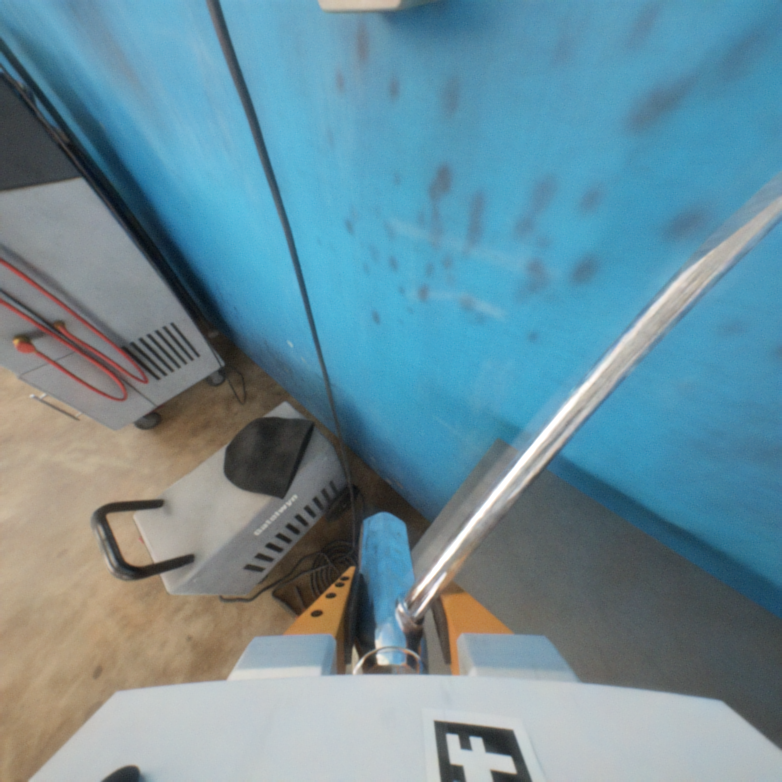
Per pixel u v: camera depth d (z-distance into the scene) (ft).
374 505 3.675
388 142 0.951
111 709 0.177
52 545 3.672
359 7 0.662
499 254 0.912
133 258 3.204
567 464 1.273
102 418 3.857
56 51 2.557
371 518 0.484
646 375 0.843
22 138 2.442
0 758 2.761
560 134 0.669
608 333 0.839
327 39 0.910
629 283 0.740
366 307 1.615
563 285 0.841
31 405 5.005
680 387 0.808
